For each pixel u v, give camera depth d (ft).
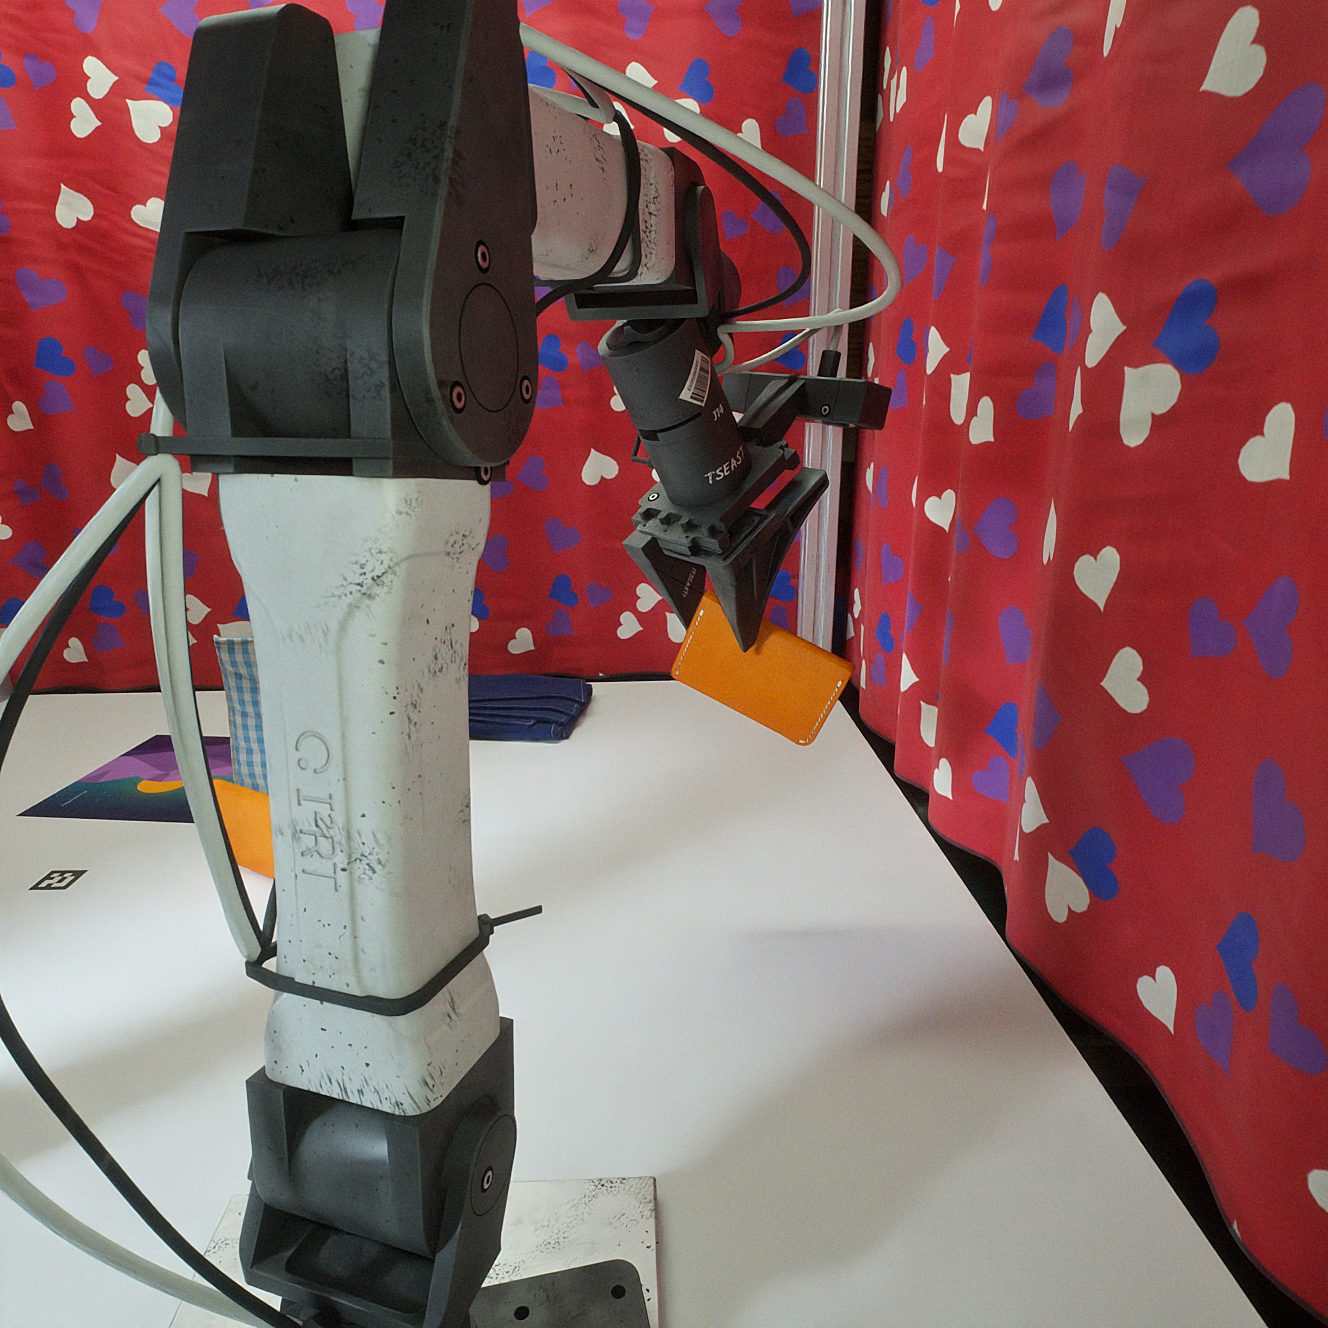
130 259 3.387
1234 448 1.399
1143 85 1.509
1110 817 1.716
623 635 4.003
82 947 2.110
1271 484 1.330
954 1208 1.423
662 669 4.069
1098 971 1.792
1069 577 1.781
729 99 3.313
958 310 2.457
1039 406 2.076
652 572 1.973
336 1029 0.915
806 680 1.973
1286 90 1.267
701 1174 1.488
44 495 3.662
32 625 0.767
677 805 2.802
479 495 0.895
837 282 3.391
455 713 0.948
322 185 0.869
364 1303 0.959
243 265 0.782
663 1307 1.273
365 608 0.809
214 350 0.785
